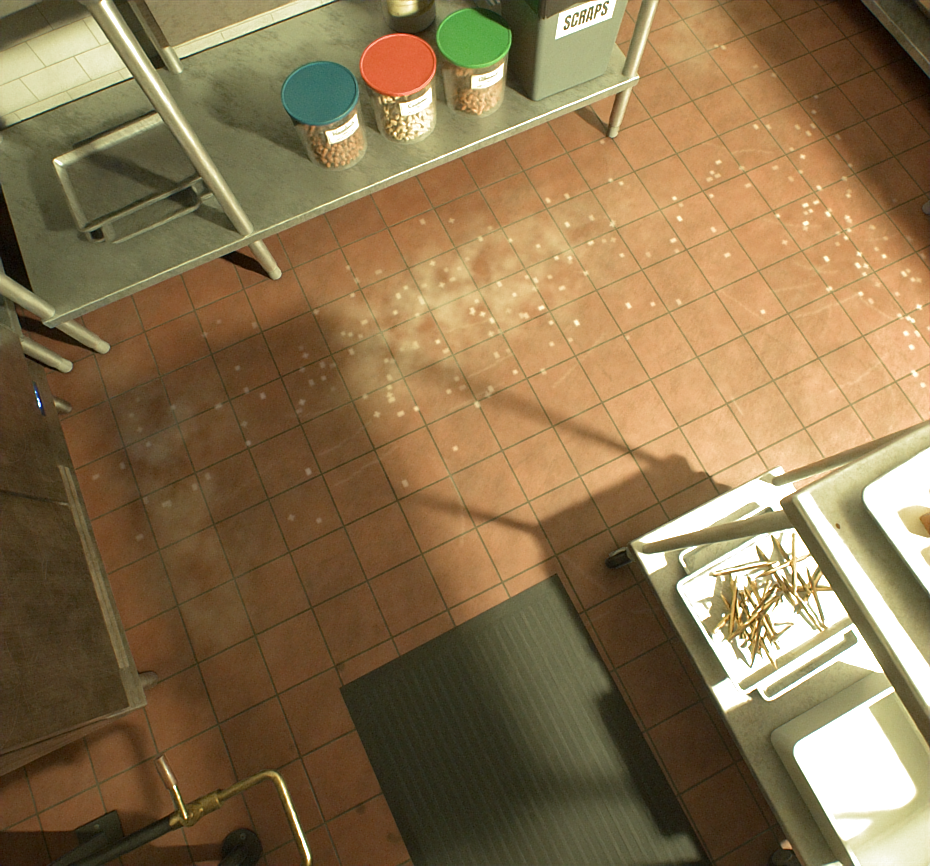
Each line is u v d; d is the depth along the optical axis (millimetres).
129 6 1408
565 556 1412
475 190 1687
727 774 1284
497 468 1471
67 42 1414
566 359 1547
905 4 1713
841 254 1624
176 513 1447
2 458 1058
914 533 568
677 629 1178
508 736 1303
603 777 1279
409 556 1415
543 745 1298
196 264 1405
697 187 1685
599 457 1476
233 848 1248
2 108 1479
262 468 1476
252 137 1478
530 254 1631
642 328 1569
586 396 1519
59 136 1486
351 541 1426
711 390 1521
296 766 1295
